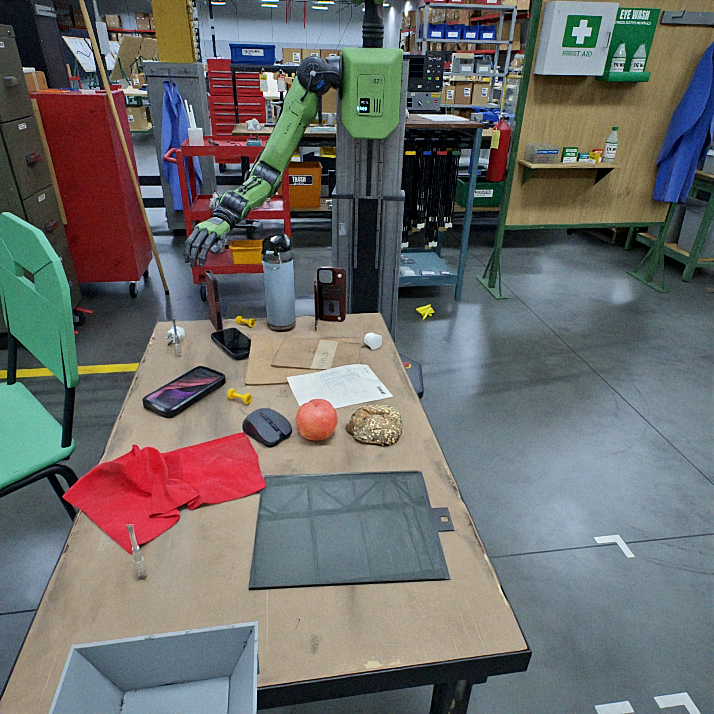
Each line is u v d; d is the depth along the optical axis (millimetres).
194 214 3096
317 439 1033
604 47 2919
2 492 1032
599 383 2632
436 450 1038
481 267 4075
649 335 3112
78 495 907
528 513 1862
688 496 1957
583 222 3558
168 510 874
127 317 3159
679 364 2819
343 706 1297
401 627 714
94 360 2711
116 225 3148
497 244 3530
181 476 937
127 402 1156
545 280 3861
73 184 3006
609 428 2308
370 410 1076
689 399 2525
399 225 1933
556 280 3866
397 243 1967
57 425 1176
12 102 2344
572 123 3226
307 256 4205
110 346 2844
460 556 818
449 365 2752
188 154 2935
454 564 804
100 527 848
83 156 2944
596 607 1549
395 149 1811
